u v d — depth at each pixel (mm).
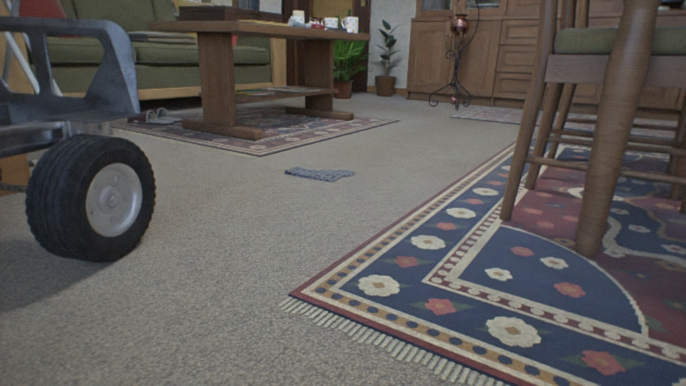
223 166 1629
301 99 3916
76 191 777
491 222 1142
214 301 763
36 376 588
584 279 866
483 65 3683
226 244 984
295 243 999
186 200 1258
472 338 674
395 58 4575
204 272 860
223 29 1849
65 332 675
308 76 2824
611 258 961
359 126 2553
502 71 3611
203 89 2163
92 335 669
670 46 876
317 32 2234
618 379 603
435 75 3919
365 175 1567
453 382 590
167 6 3349
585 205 943
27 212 773
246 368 607
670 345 679
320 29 2250
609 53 936
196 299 768
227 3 4106
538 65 1019
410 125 2683
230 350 642
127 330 682
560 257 956
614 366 627
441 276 857
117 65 924
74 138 833
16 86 2109
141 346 647
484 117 3051
